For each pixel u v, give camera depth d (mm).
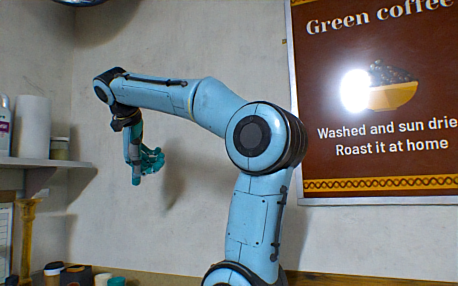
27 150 956
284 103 925
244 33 1006
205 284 423
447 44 771
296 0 942
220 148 990
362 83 839
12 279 799
